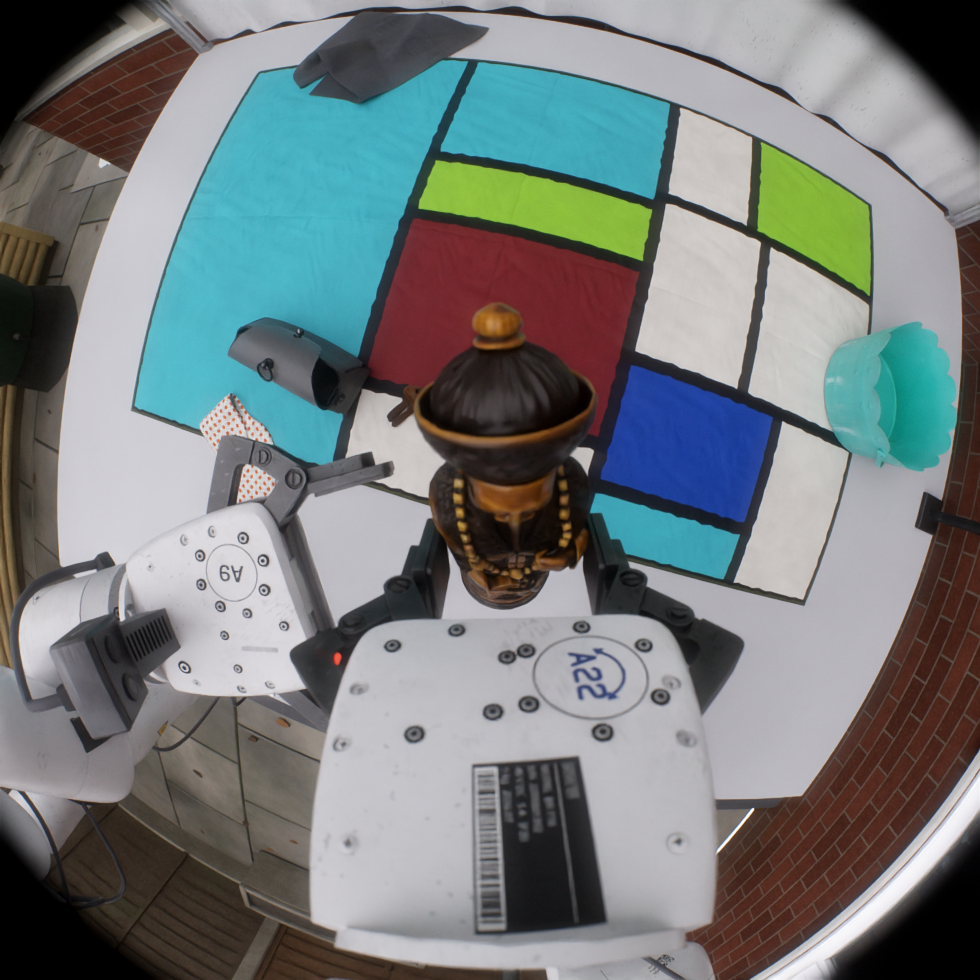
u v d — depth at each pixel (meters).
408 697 0.103
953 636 0.775
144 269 0.526
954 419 0.340
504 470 0.111
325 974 1.186
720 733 0.545
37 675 0.155
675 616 0.140
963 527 0.376
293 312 0.516
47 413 1.466
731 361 0.480
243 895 1.394
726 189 0.446
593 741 0.087
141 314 0.536
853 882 0.638
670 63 0.417
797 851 1.000
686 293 0.474
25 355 1.127
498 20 0.426
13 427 1.443
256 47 0.453
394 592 0.158
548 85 0.443
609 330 0.489
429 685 0.107
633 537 0.518
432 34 0.428
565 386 0.111
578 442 0.114
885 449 0.367
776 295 0.461
